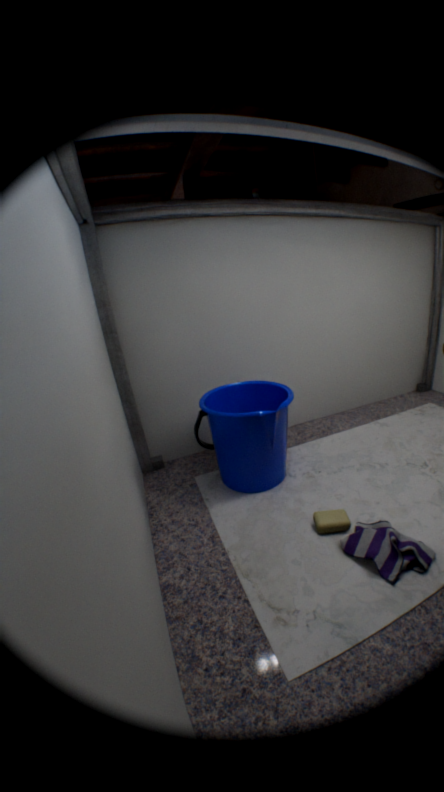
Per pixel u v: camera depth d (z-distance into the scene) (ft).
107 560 0.823
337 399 4.018
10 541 0.355
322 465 2.973
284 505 2.494
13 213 0.600
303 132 1.363
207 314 2.963
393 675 1.204
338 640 1.433
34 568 0.396
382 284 3.604
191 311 2.895
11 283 0.561
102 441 1.286
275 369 3.487
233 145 8.016
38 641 0.327
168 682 1.059
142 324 2.773
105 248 2.417
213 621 1.635
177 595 1.819
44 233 0.934
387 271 3.560
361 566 1.846
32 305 0.689
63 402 0.807
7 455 0.414
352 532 2.127
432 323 4.127
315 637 1.469
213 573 1.955
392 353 4.095
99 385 1.617
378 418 3.817
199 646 1.501
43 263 0.867
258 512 2.451
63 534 0.554
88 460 0.939
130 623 0.840
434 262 3.774
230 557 2.056
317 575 1.835
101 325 2.529
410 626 1.429
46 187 1.029
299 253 3.069
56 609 0.418
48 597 0.407
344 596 1.670
